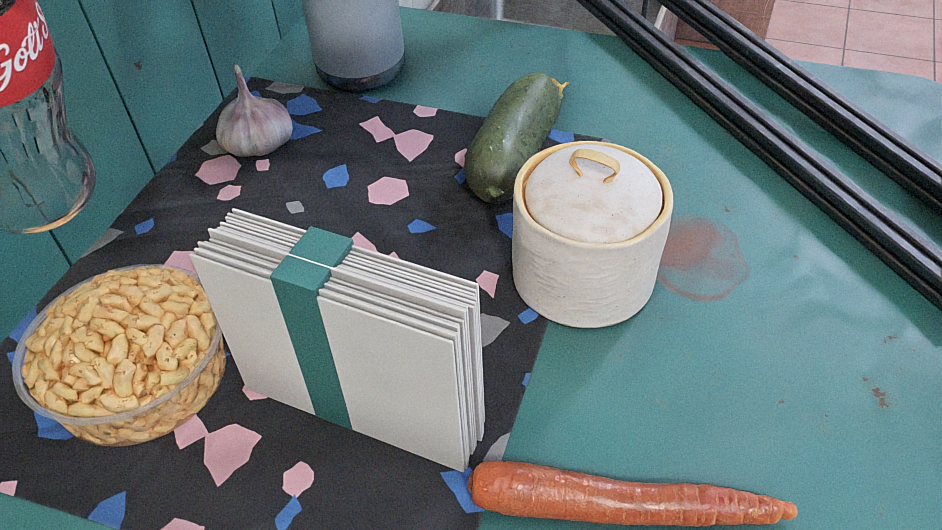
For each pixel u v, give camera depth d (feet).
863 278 1.745
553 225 1.522
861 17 6.835
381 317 1.210
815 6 6.987
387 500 1.426
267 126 2.014
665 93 2.234
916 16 6.808
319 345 1.343
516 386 1.581
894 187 1.938
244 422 1.547
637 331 1.667
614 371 1.601
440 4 5.392
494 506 1.354
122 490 1.460
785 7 6.997
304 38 2.499
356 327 1.254
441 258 1.827
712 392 1.559
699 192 1.952
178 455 1.504
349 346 1.306
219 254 1.312
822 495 1.408
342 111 2.227
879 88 2.211
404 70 2.360
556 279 1.580
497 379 1.594
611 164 1.515
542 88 2.030
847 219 1.828
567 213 1.519
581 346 1.646
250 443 1.515
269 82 2.335
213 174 2.060
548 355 1.633
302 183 2.024
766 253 1.806
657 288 1.746
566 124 2.156
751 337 1.647
